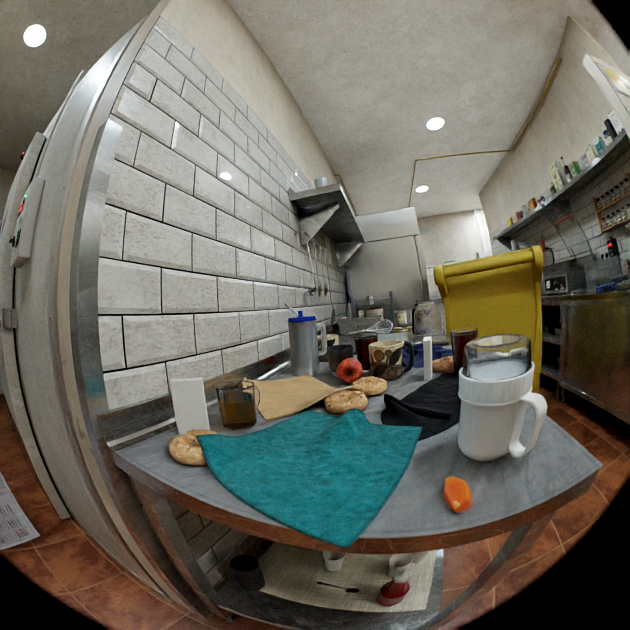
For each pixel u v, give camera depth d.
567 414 0.730
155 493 0.274
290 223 1.319
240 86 0.986
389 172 3.323
